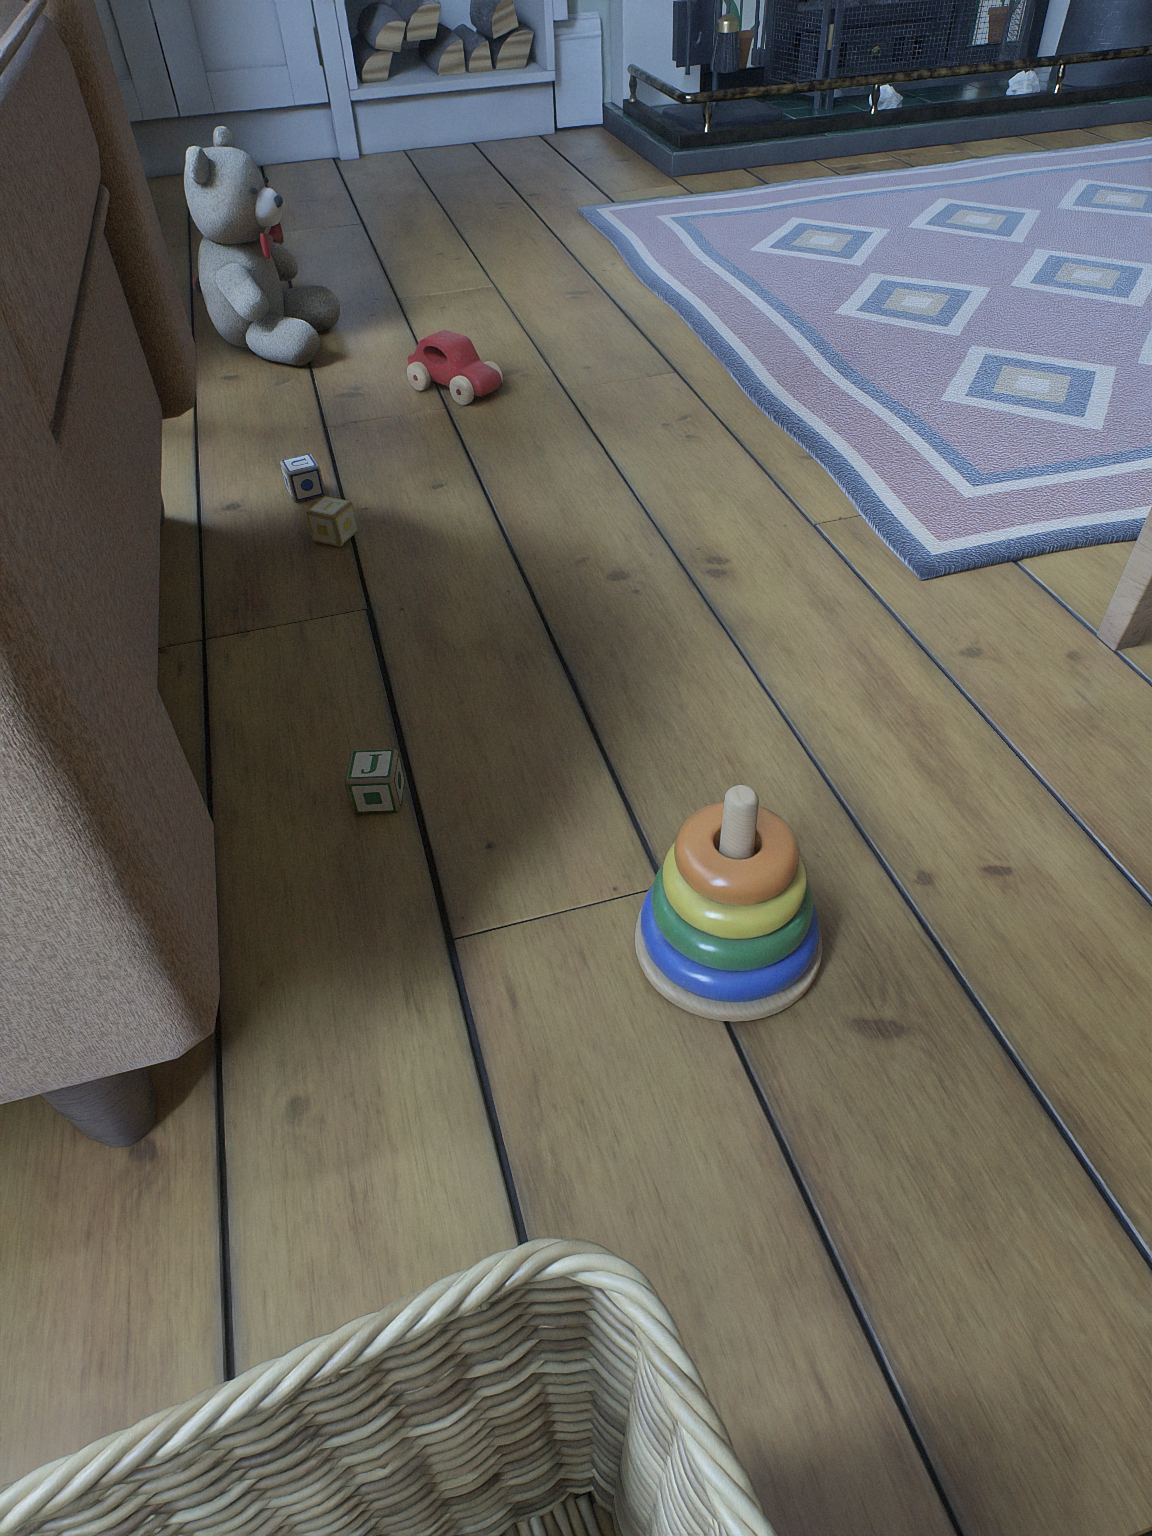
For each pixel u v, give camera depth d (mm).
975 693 812
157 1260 515
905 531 973
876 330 1328
